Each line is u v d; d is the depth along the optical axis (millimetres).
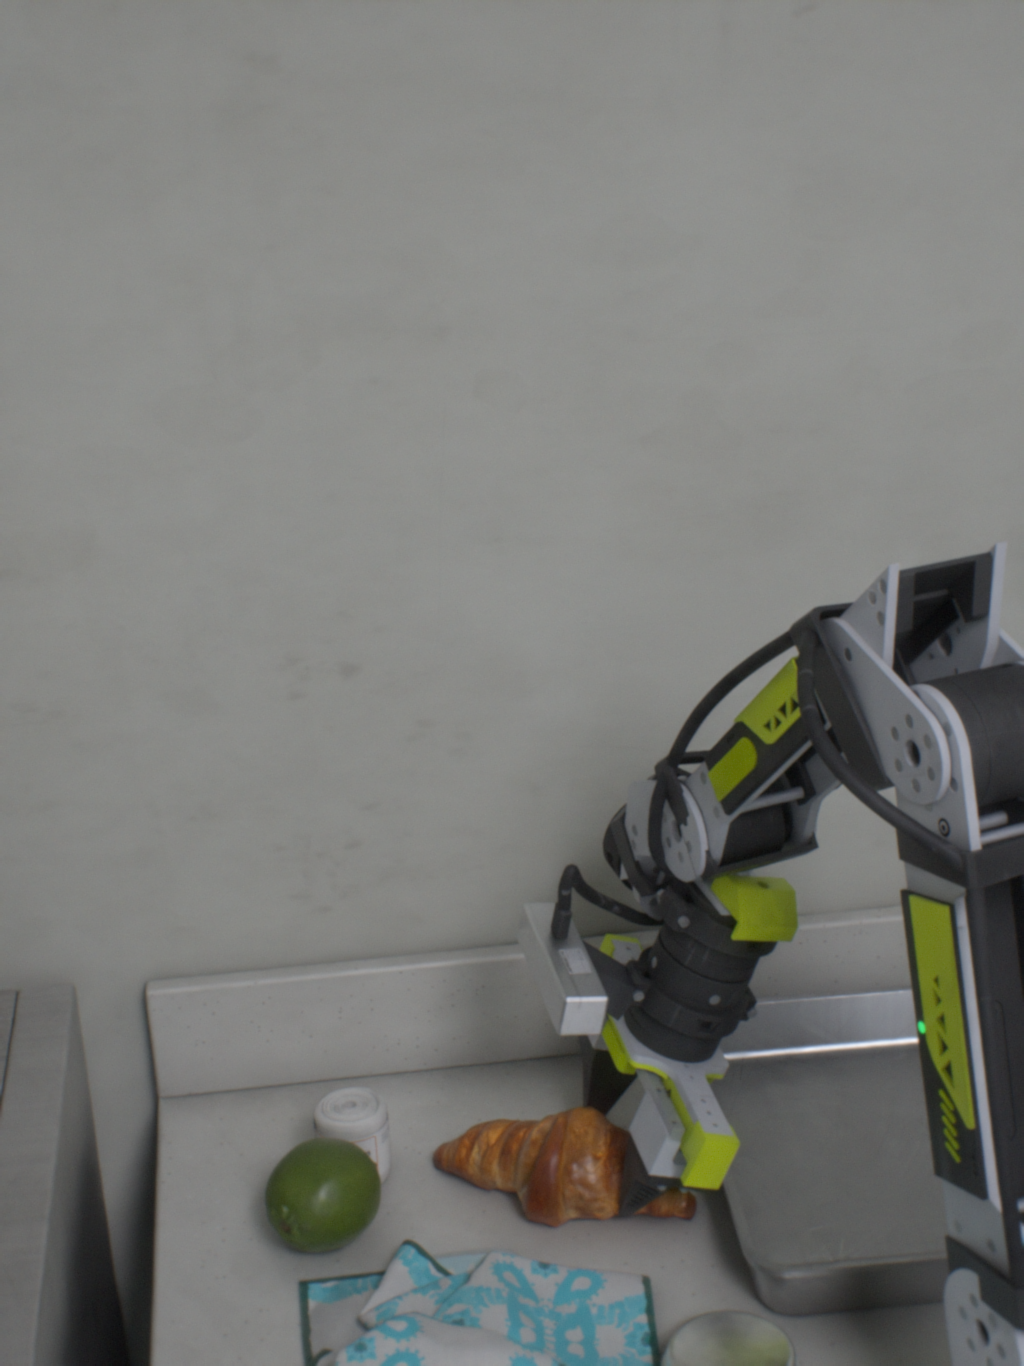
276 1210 1189
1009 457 1289
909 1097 1330
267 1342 1146
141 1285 1440
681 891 1156
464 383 1226
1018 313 1254
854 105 1194
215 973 1355
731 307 1230
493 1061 1383
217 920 1340
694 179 1198
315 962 1361
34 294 1175
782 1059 1373
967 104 1202
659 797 1120
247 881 1332
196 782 1302
